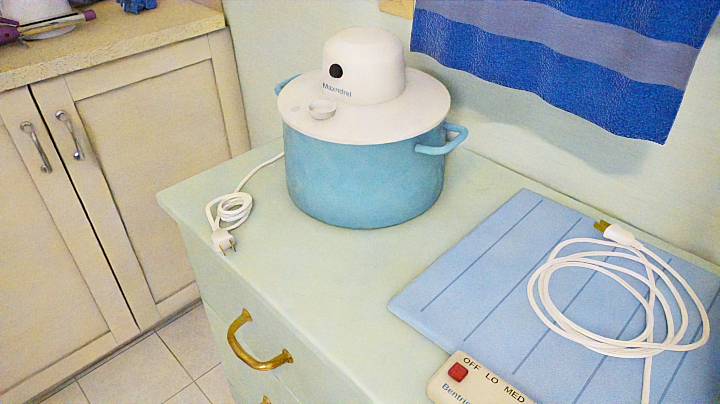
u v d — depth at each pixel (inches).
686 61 17.68
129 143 44.12
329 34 36.13
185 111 46.59
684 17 17.12
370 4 31.89
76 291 46.88
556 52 20.99
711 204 22.22
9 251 40.97
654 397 16.98
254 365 23.95
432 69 30.52
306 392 25.06
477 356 18.33
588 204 26.76
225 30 45.47
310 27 37.37
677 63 17.97
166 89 44.33
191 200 26.76
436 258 23.08
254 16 42.20
